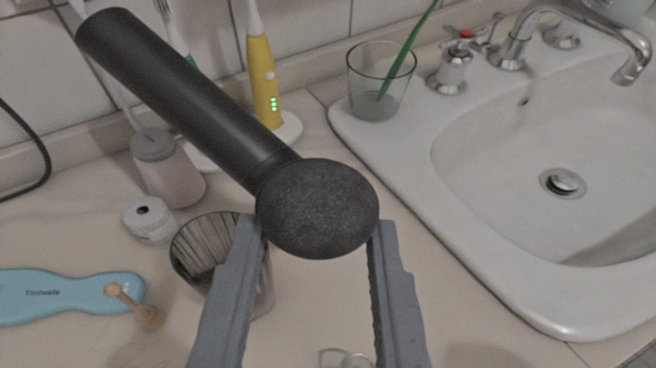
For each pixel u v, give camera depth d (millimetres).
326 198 162
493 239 447
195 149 521
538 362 388
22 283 416
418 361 137
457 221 460
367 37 596
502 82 597
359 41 592
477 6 658
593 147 696
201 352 137
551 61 625
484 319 411
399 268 171
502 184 650
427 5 625
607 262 546
